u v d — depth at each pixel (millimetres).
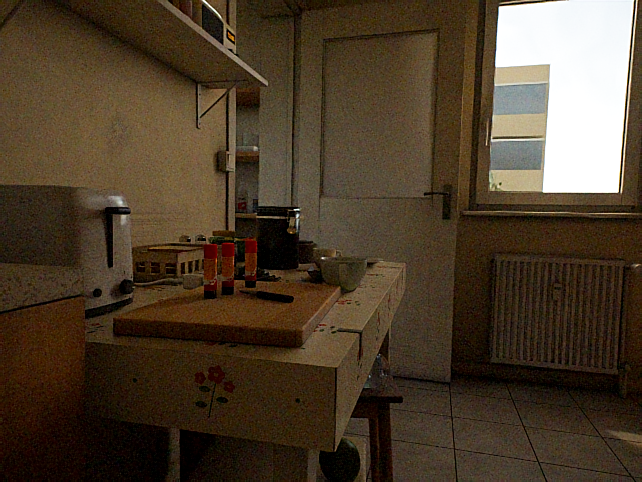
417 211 2502
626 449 1865
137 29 1117
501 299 2469
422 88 2474
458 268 2641
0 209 640
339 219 2628
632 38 2440
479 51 2624
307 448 539
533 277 2420
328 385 485
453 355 2677
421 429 1976
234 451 892
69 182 1039
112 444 1217
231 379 513
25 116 926
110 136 1161
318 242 2673
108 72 1147
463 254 2629
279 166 2757
